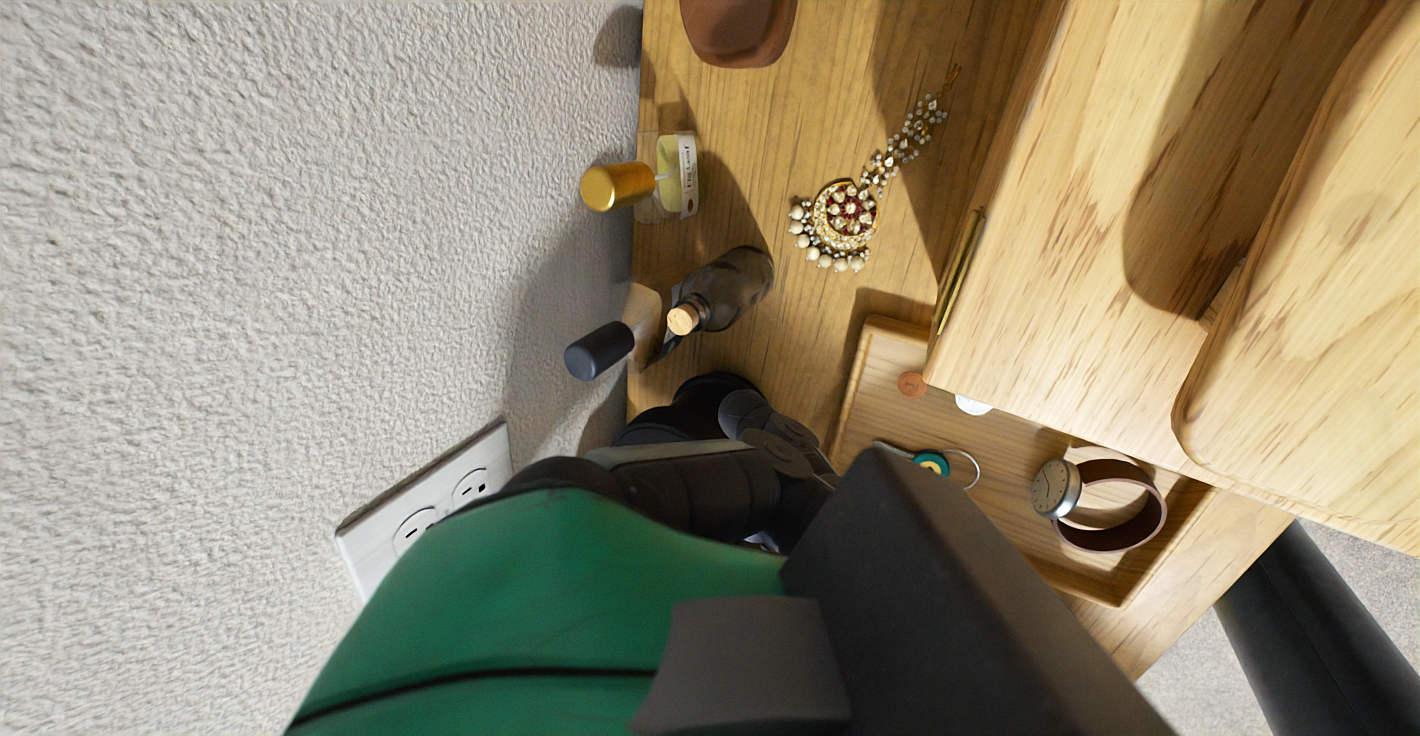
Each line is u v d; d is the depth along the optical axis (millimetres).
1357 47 90
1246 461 122
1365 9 109
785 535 98
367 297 217
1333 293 102
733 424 166
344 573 246
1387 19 85
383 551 259
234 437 183
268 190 170
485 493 322
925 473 51
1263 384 114
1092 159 145
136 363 150
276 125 166
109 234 136
